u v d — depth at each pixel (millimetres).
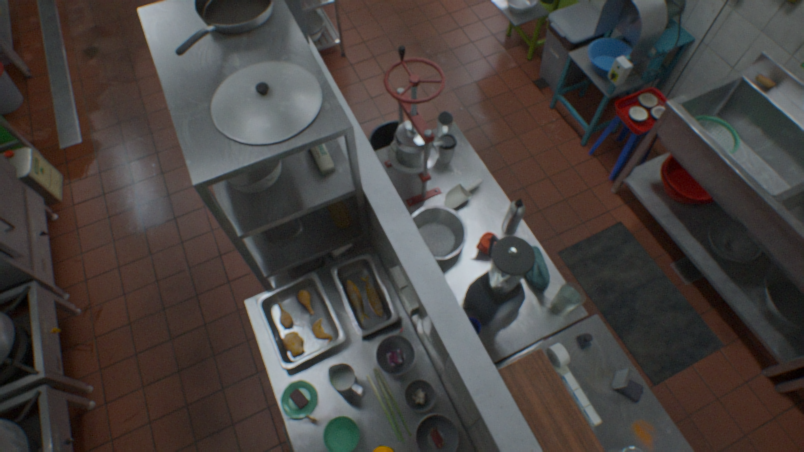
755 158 2669
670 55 3102
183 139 1455
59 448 2189
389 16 4162
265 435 2535
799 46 2393
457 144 2484
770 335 2554
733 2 2606
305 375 1856
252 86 1507
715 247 2702
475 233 2228
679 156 2590
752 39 2589
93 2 4311
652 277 2932
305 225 2102
